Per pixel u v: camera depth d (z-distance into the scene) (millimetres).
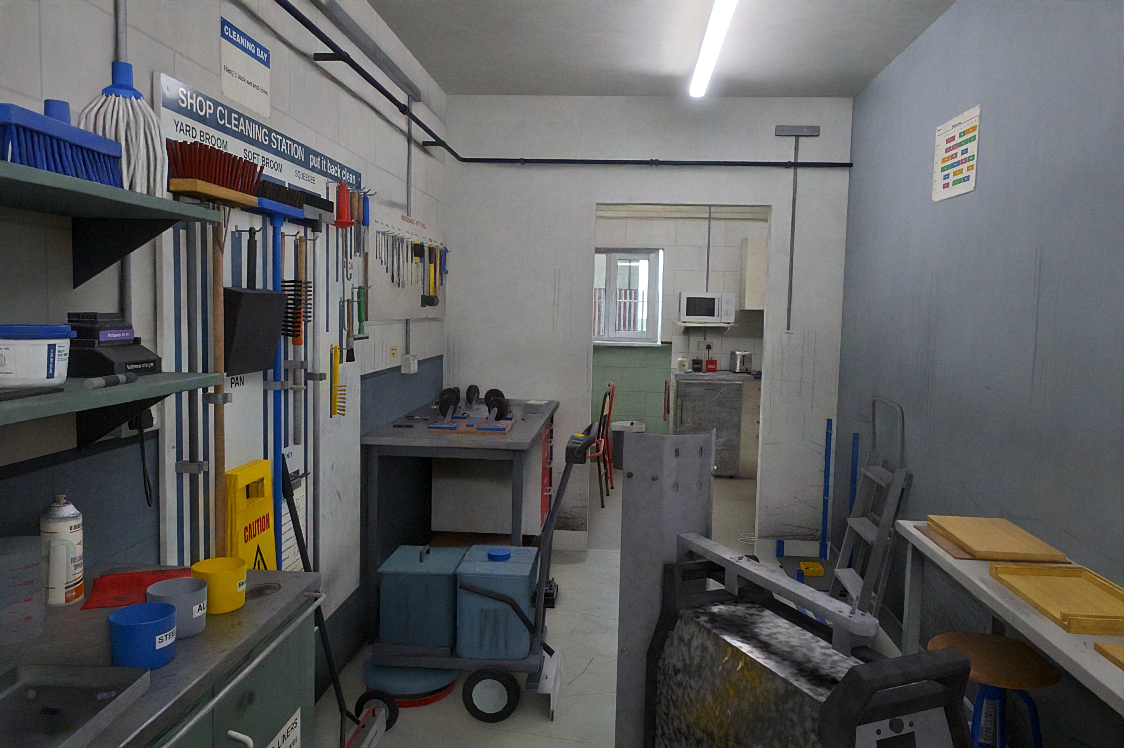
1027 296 2557
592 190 4795
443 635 2969
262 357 2306
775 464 4842
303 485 2706
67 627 1382
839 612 1534
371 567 3479
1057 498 2347
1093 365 2186
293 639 1582
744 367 7262
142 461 1726
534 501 4386
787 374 4797
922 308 3461
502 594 2912
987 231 2856
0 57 1420
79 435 1640
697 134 4729
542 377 4899
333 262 2973
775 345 4789
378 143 3551
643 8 3349
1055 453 2365
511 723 2898
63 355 1359
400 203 3919
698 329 7636
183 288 1973
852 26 3501
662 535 2030
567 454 2908
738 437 7086
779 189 4721
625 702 2102
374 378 3592
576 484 4934
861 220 4408
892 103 3942
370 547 3473
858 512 3902
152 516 1920
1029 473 2512
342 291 3076
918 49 3604
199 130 2025
